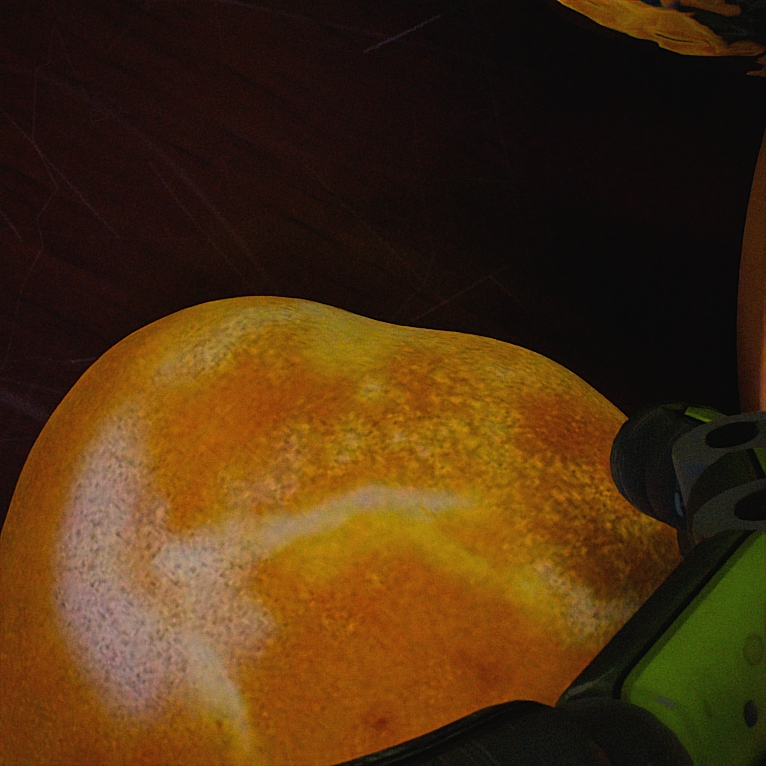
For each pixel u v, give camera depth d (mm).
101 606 261
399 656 253
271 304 275
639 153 293
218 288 299
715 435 213
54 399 303
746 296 290
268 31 288
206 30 288
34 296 299
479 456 263
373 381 267
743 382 295
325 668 252
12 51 289
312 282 299
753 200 290
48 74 290
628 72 291
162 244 297
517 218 297
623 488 226
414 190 295
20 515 276
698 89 292
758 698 174
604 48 290
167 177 294
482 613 256
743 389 296
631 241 297
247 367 264
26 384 303
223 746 255
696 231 297
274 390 262
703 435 215
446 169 294
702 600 178
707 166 294
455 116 292
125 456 263
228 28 288
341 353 270
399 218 296
